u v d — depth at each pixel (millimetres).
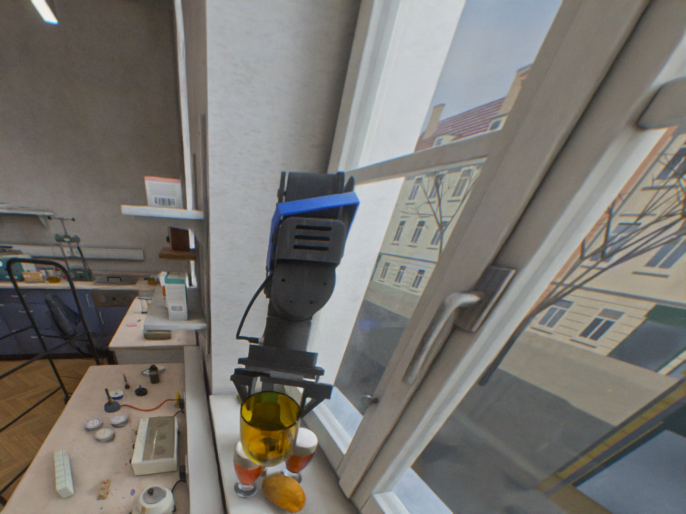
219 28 483
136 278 3207
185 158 2069
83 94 2358
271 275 299
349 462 594
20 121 2391
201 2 521
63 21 2108
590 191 236
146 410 1167
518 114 269
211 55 501
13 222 2818
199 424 955
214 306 807
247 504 632
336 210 246
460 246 322
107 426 1075
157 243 3172
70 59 2228
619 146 217
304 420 906
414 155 401
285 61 523
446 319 315
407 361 414
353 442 595
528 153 254
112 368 1482
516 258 279
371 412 527
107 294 2879
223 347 902
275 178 637
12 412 2386
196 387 1164
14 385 2751
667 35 186
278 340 291
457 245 338
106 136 2544
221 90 532
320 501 650
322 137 605
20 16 2060
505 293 292
